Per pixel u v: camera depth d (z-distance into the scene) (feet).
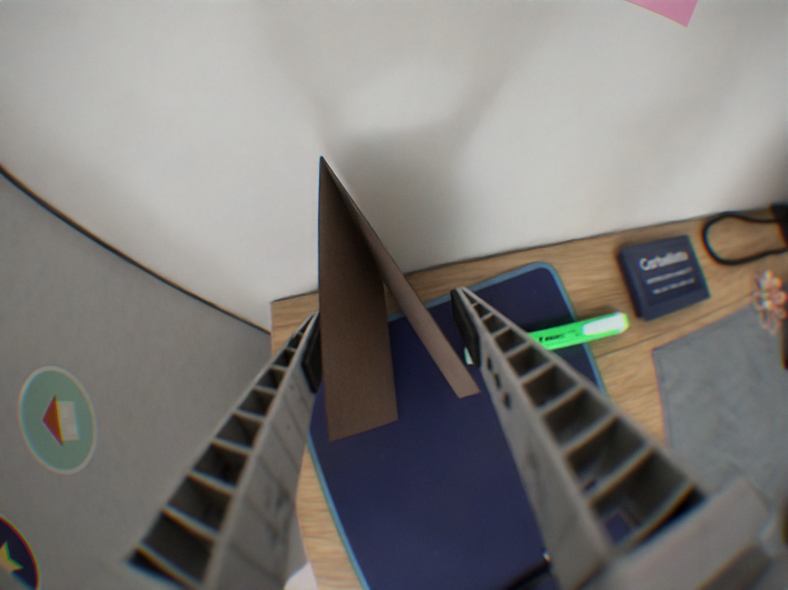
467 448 0.707
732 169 0.527
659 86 0.329
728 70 0.239
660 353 0.701
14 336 0.214
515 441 0.199
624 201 0.683
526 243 0.845
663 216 0.786
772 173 0.512
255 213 0.536
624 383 0.701
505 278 0.826
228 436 0.197
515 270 0.829
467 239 0.774
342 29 0.261
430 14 0.256
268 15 0.221
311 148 0.426
